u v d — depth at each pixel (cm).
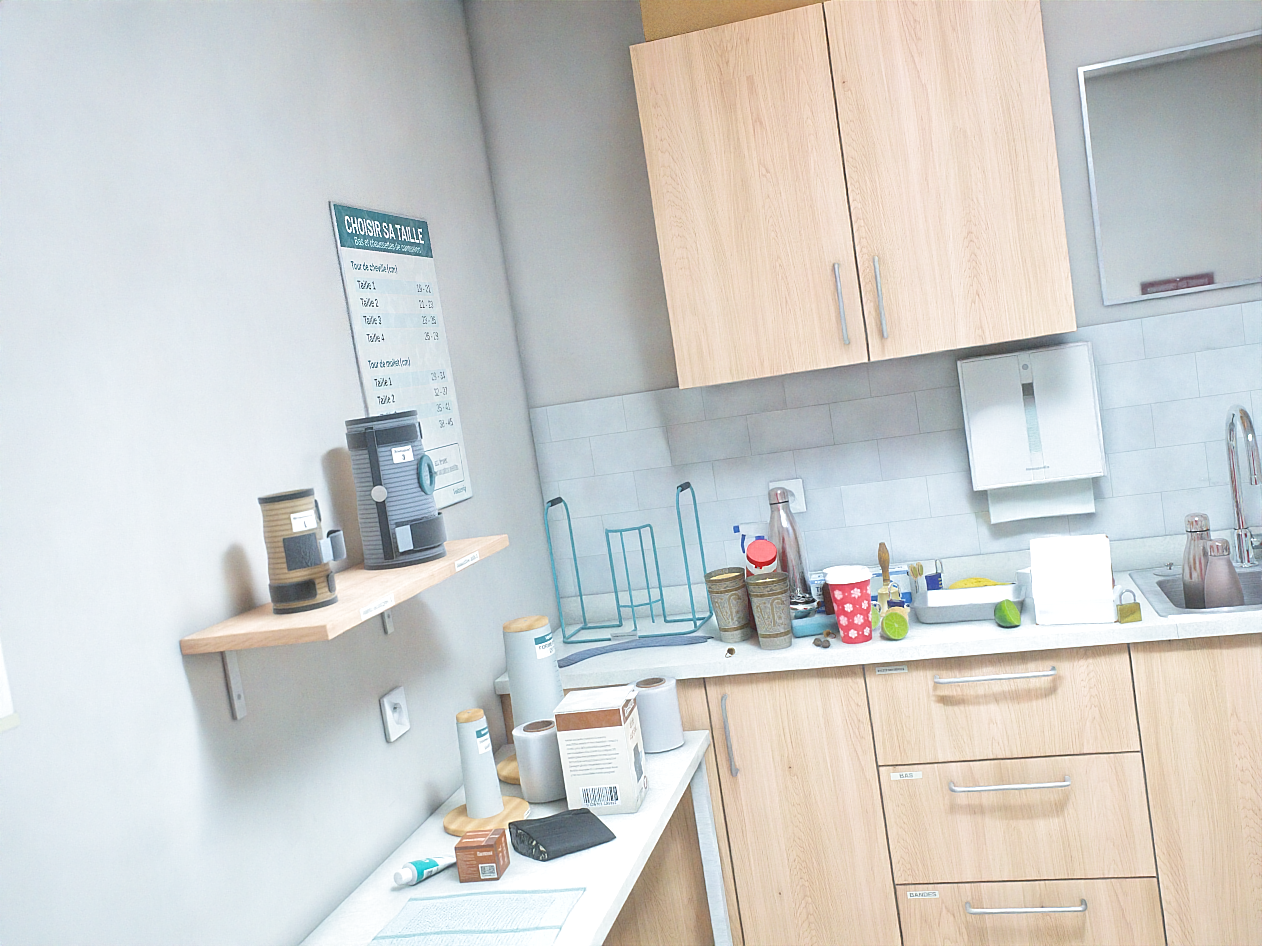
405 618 230.5
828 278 259.2
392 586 182.5
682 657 262.8
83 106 160.3
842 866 255.8
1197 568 253.7
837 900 257.0
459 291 277.0
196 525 171.9
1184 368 273.5
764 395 296.8
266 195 201.3
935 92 249.5
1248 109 263.9
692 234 265.0
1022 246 249.1
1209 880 238.5
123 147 167.1
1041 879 247.1
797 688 253.5
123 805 151.0
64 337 151.2
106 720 149.9
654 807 216.4
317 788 193.8
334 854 196.3
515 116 304.0
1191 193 268.5
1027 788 240.8
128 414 160.9
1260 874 236.1
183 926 159.1
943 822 249.6
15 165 147.0
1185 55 265.5
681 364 269.0
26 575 140.3
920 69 249.7
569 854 201.2
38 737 139.1
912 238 254.1
